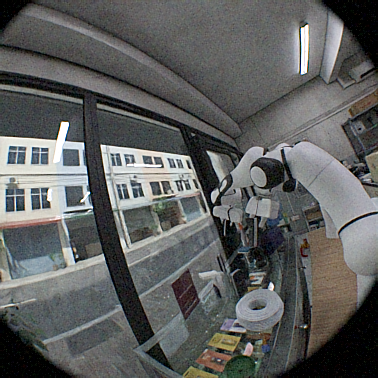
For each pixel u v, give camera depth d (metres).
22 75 0.547
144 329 0.534
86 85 0.886
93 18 0.756
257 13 0.970
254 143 3.204
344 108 1.829
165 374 0.226
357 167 1.366
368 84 1.360
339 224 0.211
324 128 2.168
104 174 0.783
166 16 0.933
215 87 2.038
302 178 0.305
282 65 1.781
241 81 2.023
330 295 0.312
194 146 1.681
